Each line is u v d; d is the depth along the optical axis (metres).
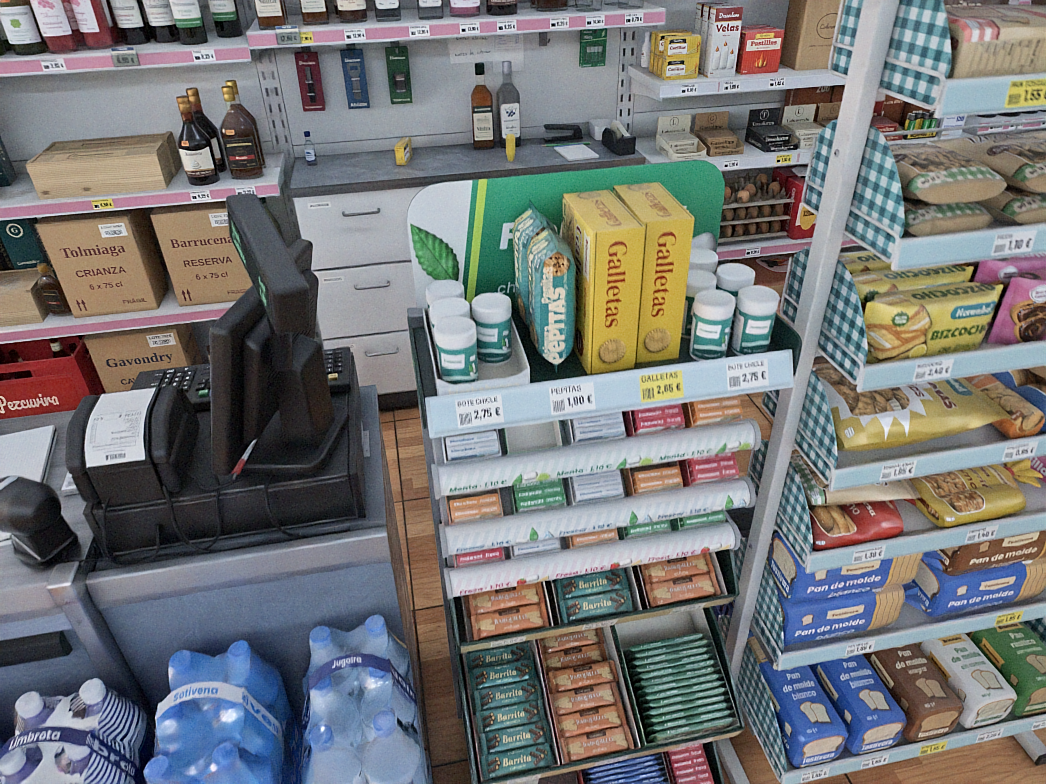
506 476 1.047
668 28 2.511
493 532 1.087
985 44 0.787
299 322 0.865
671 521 1.246
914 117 2.559
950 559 1.352
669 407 1.078
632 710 1.315
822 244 1.010
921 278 1.049
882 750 1.446
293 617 1.243
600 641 1.408
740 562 1.483
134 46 2.033
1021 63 0.806
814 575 1.272
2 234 2.356
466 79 2.473
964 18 0.798
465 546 1.083
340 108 2.445
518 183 1.021
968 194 0.891
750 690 1.518
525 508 1.086
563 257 0.887
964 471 1.326
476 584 1.160
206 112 2.372
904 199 0.939
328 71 2.377
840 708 1.453
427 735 1.728
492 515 1.097
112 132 2.351
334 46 2.340
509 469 1.047
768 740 1.464
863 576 1.300
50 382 2.434
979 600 1.409
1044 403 1.180
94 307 2.335
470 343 0.903
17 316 2.299
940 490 1.297
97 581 1.119
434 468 1.038
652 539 1.213
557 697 1.322
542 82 2.527
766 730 1.467
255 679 1.186
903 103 2.691
